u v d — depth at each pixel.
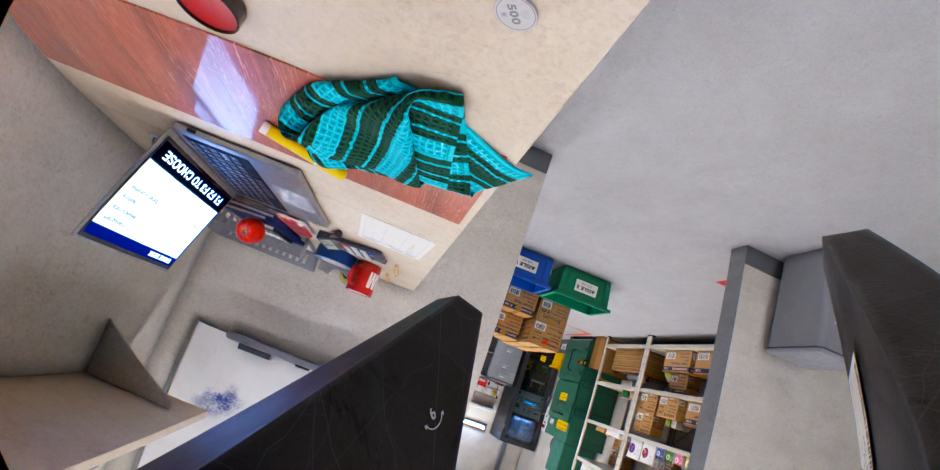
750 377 1.815
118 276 1.031
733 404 1.770
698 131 1.384
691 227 1.996
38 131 0.636
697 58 1.120
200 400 1.342
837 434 1.862
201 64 0.451
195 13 0.345
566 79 0.298
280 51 0.383
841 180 1.325
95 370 1.011
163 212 0.769
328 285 1.523
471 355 0.101
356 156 0.471
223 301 1.435
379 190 0.646
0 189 0.590
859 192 1.339
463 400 0.096
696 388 3.746
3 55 0.495
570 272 3.124
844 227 1.548
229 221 1.223
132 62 0.503
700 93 1.231
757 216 1.711
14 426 0.553
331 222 0.972
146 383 1.035
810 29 0.910
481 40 0.291
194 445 0.060
